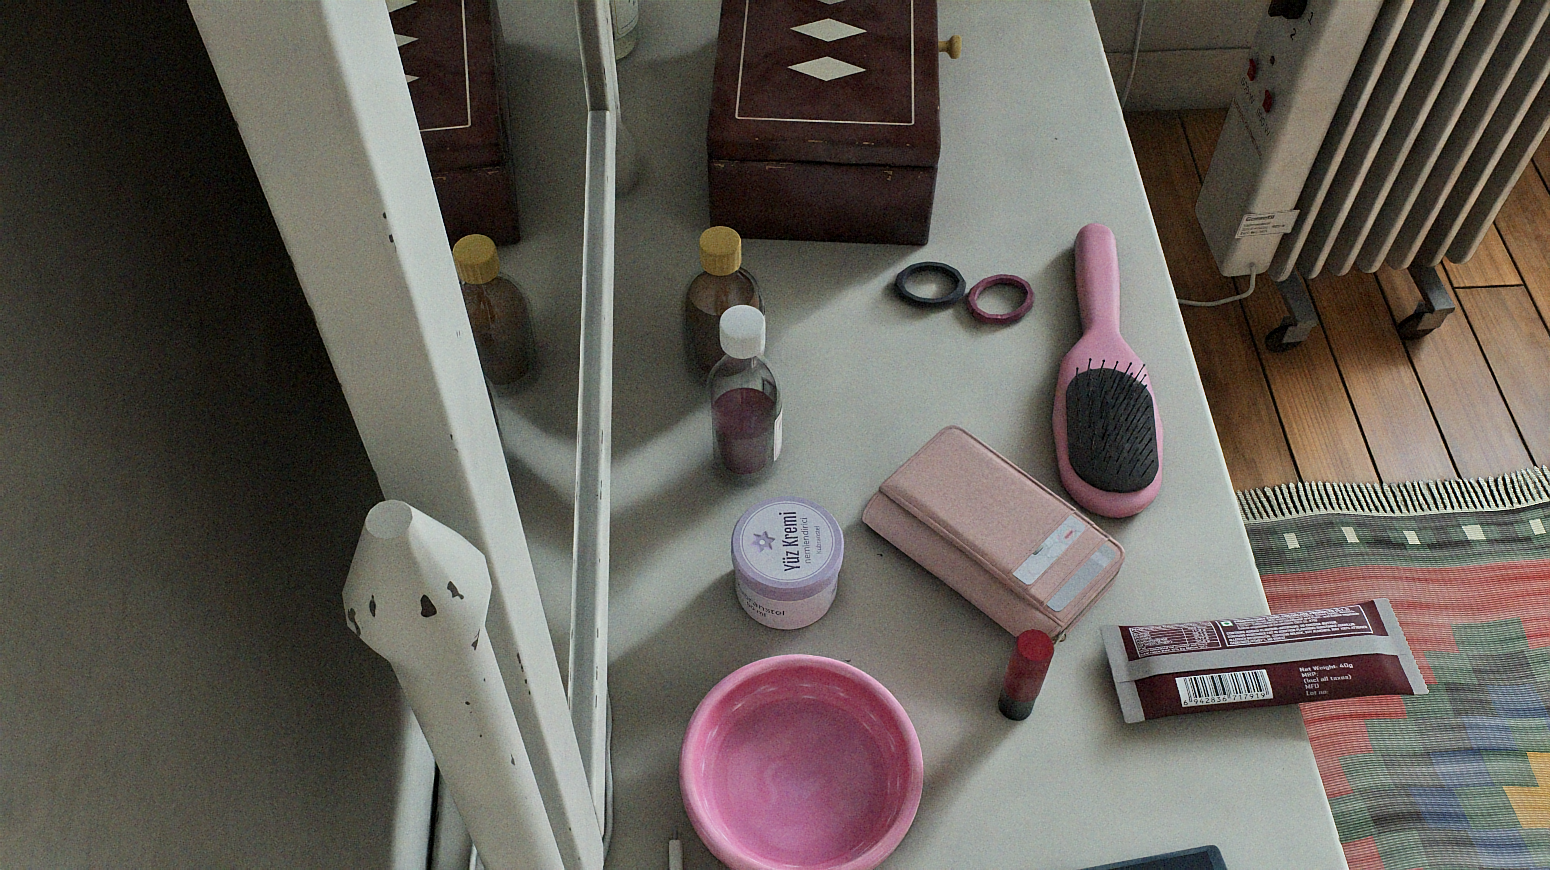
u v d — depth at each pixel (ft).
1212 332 6.250
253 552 1.555
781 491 2.777
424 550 0.994
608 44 2.955
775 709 2.471
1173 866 2.312
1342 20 4.928
